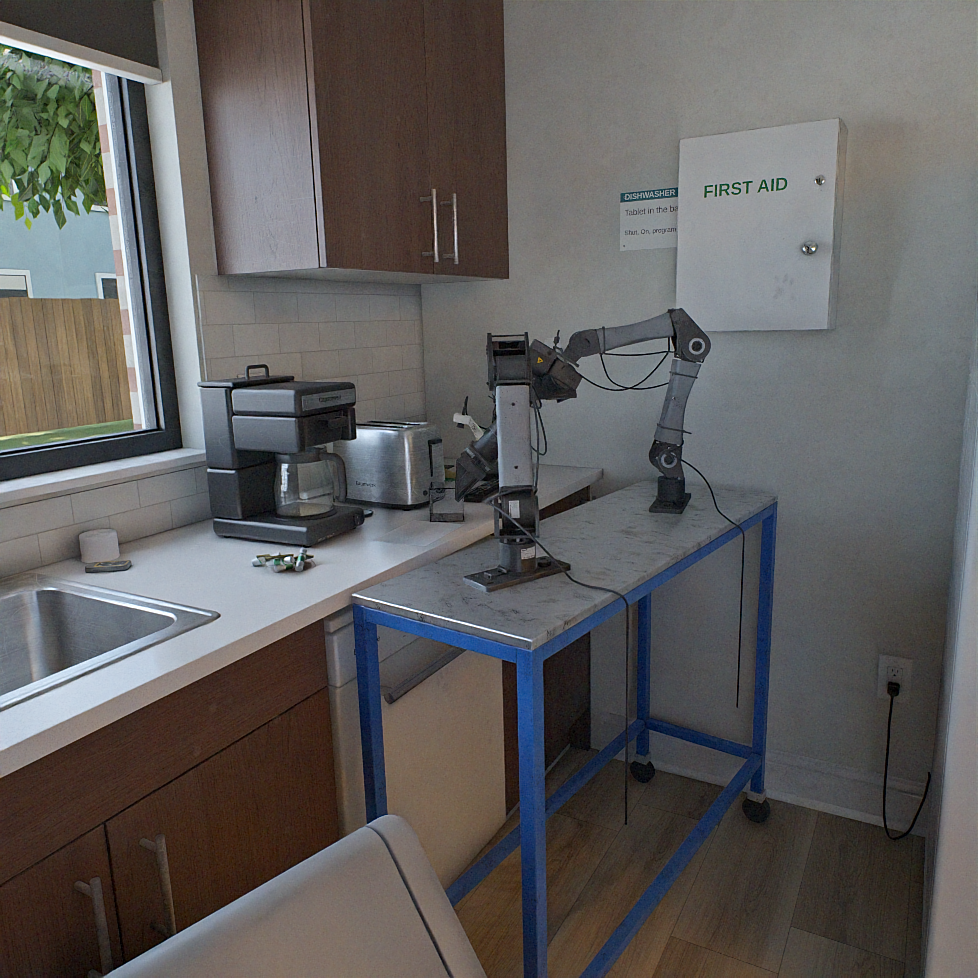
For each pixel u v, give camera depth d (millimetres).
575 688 2391
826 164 1782
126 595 1324
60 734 908
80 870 988
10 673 1349
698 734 2217
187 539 1678
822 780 2192
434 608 1260
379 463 1880
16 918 920
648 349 2213
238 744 1205
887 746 2004
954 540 1802
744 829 2126
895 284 1894
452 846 1782
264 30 1623
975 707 1281
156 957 644
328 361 2172
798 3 1880
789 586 2149
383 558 1505
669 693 2381
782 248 1858
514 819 2195
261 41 1632
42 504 1501
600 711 2509
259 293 1935
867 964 1677
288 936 695
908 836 2080
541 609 1243
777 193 1841
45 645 1387
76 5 1517
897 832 2097
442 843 1742
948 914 1363
